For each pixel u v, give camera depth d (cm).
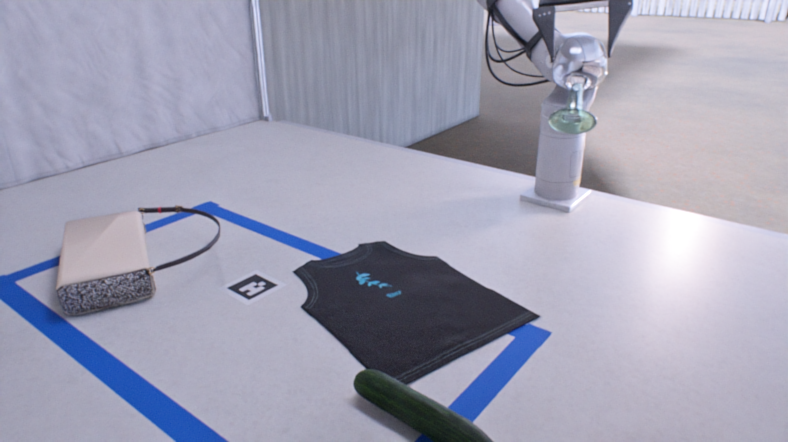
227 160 152.1
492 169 145.1
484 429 65.6
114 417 67.8
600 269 98.4
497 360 76.6
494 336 81.0
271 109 299.7
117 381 73.5
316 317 85.5
